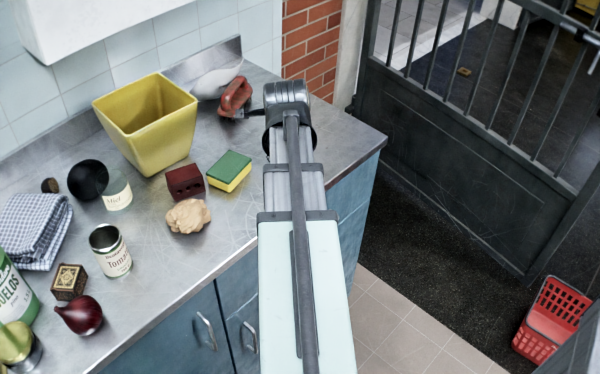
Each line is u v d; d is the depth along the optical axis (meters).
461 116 1.822
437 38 1.720
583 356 0.356
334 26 1.876
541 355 1.813
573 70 1.350
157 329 0.897
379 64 2.033
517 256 1.965
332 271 0.497
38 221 0.887
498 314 1.936
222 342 1.169
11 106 0.946
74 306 0.771
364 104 2.274
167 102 1.111
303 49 1.814
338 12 1.839
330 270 0.498
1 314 0.735
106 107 1.033
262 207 1.037
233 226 0.998
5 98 0.922
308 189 0.579
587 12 4.263
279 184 0.581
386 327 1.871
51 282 0.879
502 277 2.061
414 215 2.269
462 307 1.951
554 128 2.838
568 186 1.595
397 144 2.227
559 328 1.897
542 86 3.169
